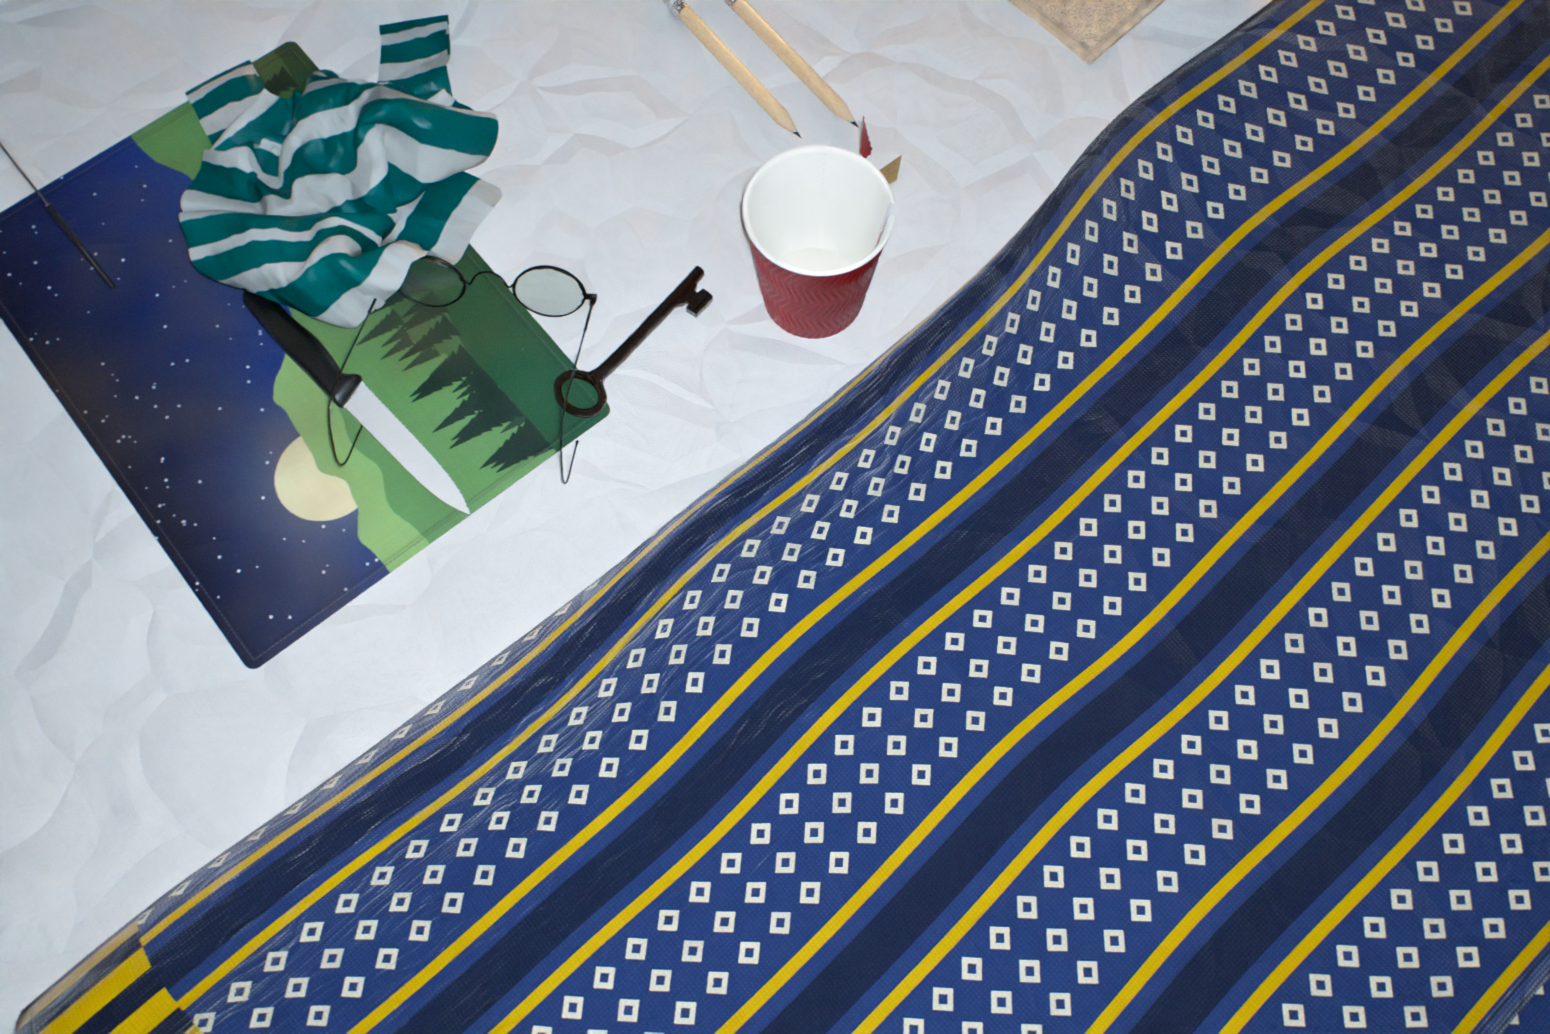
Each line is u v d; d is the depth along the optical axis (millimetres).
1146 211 893
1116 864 754
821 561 807
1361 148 932
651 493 843
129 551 825
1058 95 959
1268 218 909
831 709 782
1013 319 840
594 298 872
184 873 755
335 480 843
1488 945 739
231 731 785
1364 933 740
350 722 788
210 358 873
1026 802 766
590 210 919
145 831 763
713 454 853
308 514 834
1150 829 761
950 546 820
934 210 922
